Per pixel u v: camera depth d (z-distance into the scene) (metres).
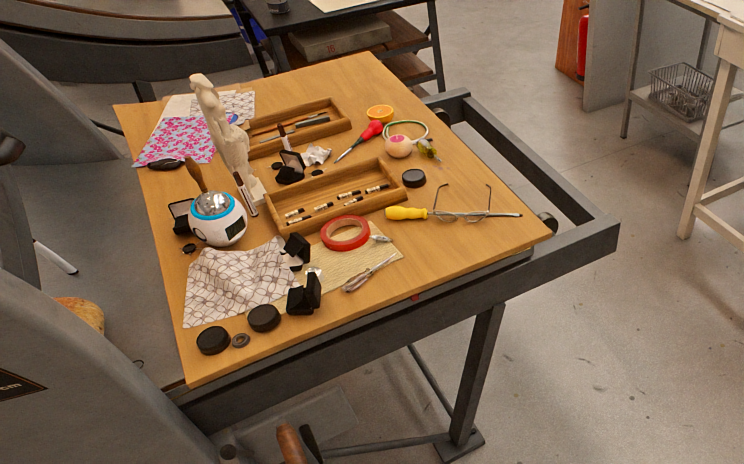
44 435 0.837
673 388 2.021
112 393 0.841
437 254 1.144
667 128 3.266
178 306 1.037
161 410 0.929
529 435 1.882
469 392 1.637
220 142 1.091
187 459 1.029
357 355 1.266
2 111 1.437
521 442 1.863
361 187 1.286
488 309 1.446
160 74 2.115
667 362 2.101
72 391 0.806
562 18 3.536
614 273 2.428
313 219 1.162
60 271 1.224
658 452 1.847
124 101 3.407
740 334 2.201
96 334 0.826
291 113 1.496
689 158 3.052
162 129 1.470
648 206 2.755
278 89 1.639
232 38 2.158
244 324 1.008
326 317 1.023
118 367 0.839
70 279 1.209
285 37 2.403
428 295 1.264
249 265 1.110
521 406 1.959
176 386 1.035
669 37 3.312
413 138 1.445
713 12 2.192
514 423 1.912
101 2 2.016
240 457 1.155
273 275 1.055
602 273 2.427
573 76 3.653
